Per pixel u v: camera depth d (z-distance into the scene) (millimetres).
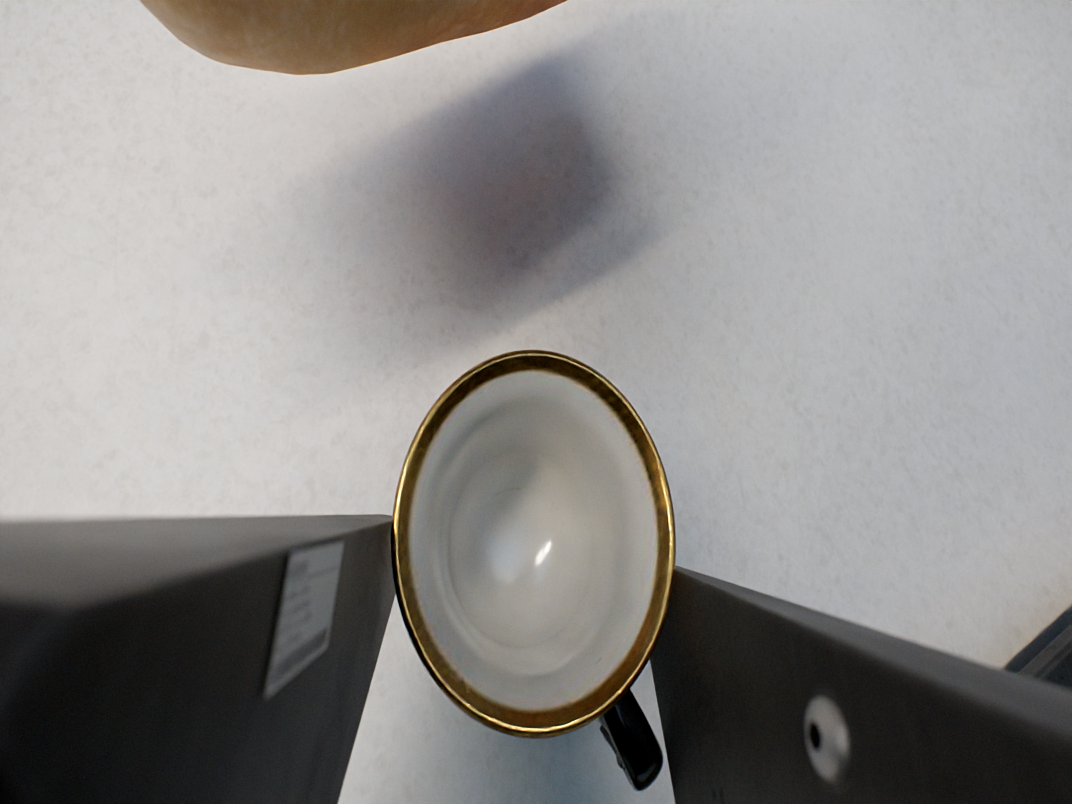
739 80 223
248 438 159
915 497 189
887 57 238
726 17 230
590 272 191
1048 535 194
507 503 146
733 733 74
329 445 162
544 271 188
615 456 113
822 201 214
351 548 72
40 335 157
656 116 212
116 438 154
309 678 61
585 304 188
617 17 221
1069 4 264
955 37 247
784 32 233
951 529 189
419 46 108
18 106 172
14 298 159
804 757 58
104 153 173
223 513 153
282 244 175
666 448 179
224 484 155
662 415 182
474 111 199
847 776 52
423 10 98
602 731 117
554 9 216
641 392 183
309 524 71
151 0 86
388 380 170
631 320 189
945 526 189
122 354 160
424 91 198
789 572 176
